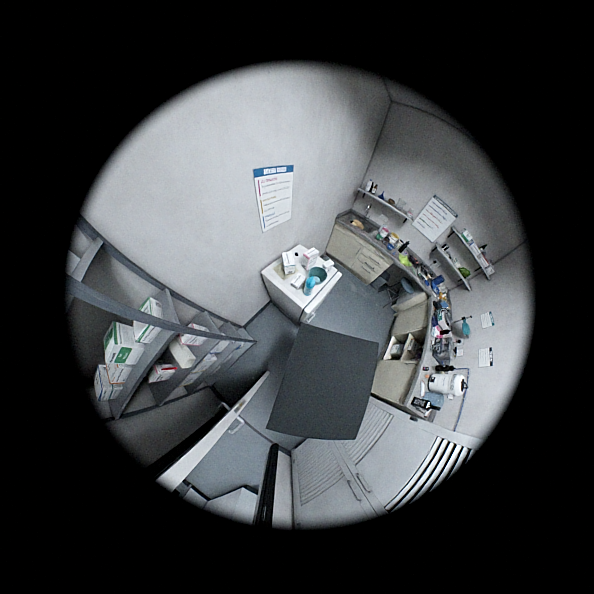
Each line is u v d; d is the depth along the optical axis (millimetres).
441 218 715
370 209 1433
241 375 1261
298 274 959
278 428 507
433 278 1245
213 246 509
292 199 696
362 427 596
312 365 745
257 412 1051
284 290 938
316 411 590
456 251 759
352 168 809
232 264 712
